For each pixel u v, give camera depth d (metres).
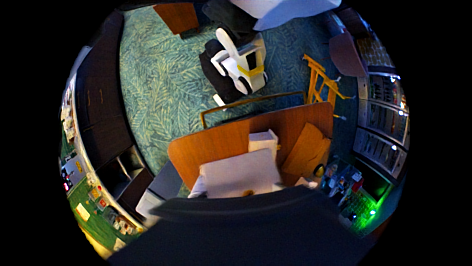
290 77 1.092
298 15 0.083
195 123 1.186
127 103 0.930
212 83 0.903
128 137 0.976
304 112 0.340
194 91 1.054
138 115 1.030
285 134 0.363
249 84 0.550
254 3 0.057
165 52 0.806
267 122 0.339
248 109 1.199
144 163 1.264
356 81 1.116
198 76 0.998
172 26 0.474
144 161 1.276
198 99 1.093
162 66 0.873
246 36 0.244
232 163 0.118
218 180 0.109
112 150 0.659
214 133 0.333
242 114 1.213
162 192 0.855
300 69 1.053
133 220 0.567
